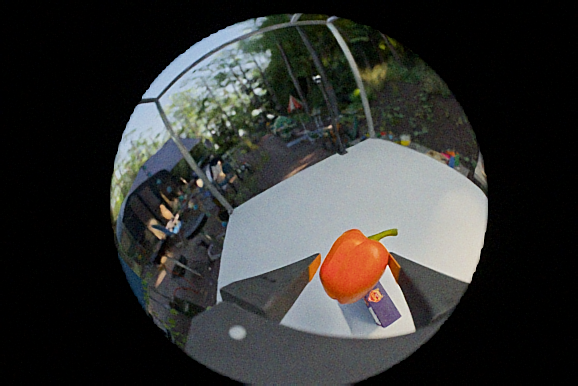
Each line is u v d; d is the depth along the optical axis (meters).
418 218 0.345
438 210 0.315
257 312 0.053
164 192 3.767
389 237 0.359
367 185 0.567
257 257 0.523
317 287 0.346
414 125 1.694
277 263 0.465
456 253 0.191
